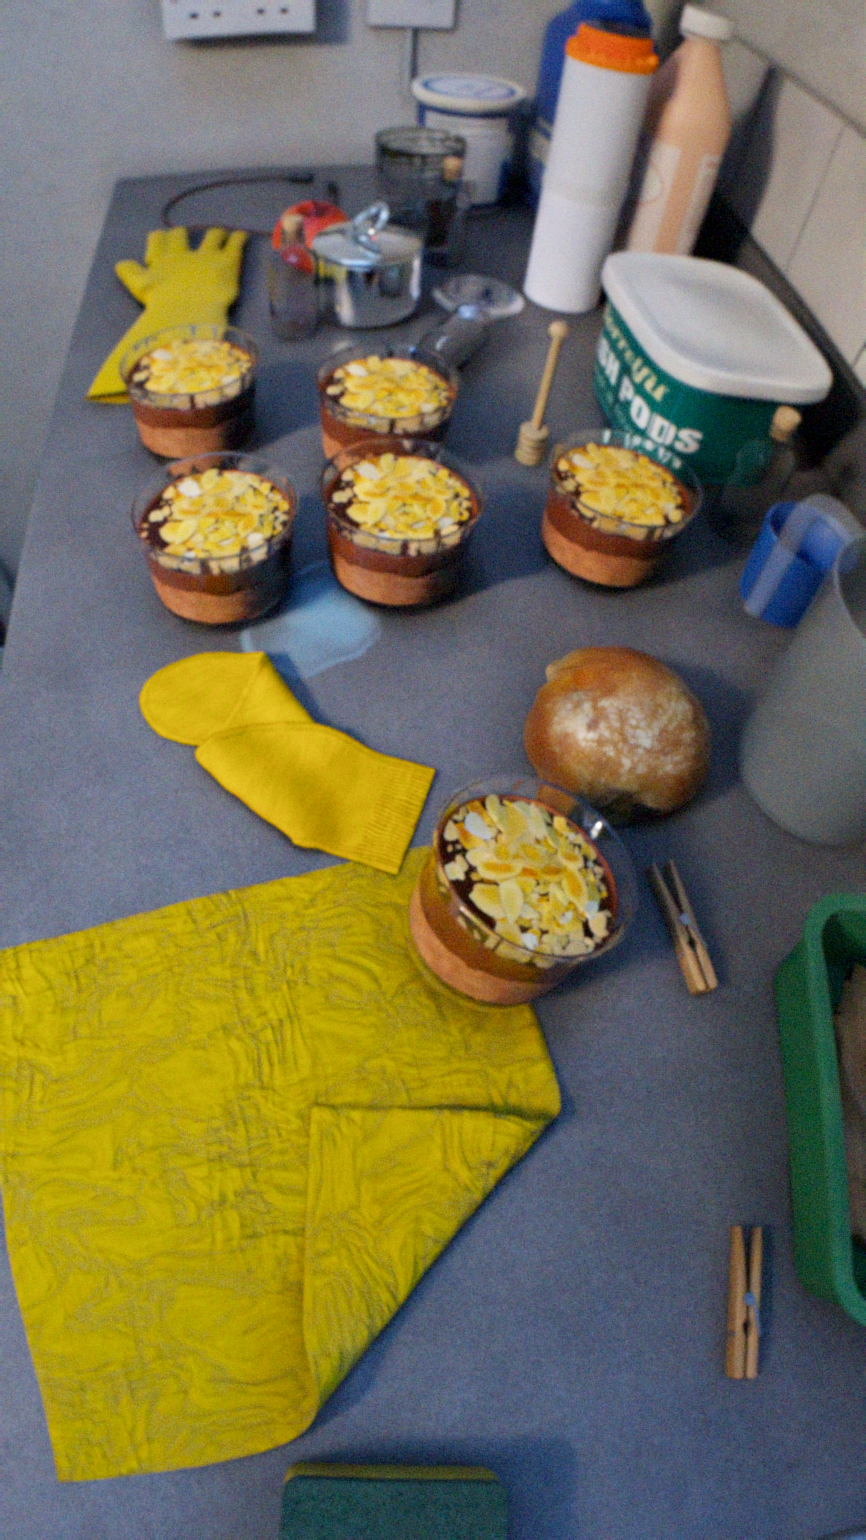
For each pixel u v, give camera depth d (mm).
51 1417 355
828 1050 341
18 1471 348
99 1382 360
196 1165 387
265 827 434
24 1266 374
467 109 517
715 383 418
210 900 422
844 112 367
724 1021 406
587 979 412
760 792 443
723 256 575
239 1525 344
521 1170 387
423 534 419
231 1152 389
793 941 419
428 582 443
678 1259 375
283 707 443
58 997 408
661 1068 400
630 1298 371
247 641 466
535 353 557
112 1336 366
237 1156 388
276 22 487
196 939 417
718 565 492
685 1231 379
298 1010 407
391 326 565
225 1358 364
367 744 448
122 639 469
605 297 589
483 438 522
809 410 527
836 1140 330
